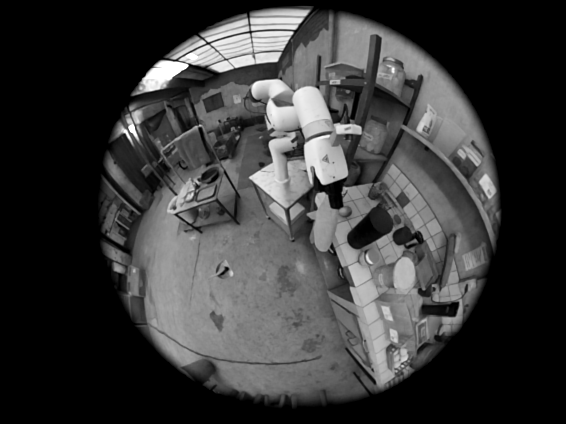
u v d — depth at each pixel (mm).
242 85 2422
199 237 1229
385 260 390
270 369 334
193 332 417
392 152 512
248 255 1158
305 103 170
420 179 384
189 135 628
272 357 460
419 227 424
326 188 241
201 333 457
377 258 336
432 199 327
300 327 719
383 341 161
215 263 1058
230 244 1217
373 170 754
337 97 768
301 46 584
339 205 260
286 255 1178
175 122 2335
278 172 723
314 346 569
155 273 699
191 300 702
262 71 2143
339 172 236
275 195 724
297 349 548
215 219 1257
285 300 896
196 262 1020
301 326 726
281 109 214
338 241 457
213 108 2706
